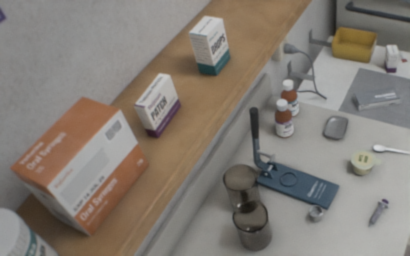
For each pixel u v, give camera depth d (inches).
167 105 27.84
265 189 48.87
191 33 28.84
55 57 24.48
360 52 64.37
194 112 29.13
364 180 49.10
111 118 21.85
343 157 51.39
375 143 52.60
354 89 62.13
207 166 46.47
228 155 50.86
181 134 27.86
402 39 73.08
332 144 52.77
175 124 28.48
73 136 21.11
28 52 22.51
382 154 51.44
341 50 65.30
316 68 65.70
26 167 19.92
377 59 66.61
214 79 31.29
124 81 31.19
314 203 46.73
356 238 44.41
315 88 59.58
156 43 33.45
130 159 24.37
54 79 24.91
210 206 47.69
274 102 58.01
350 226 45.35
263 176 49.27
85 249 22.66
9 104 22.30
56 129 21.51
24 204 24.75
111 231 23.34
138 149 24.78
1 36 20.53
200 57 30.43
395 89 59.81
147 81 31.56
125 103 30.11
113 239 23.01
